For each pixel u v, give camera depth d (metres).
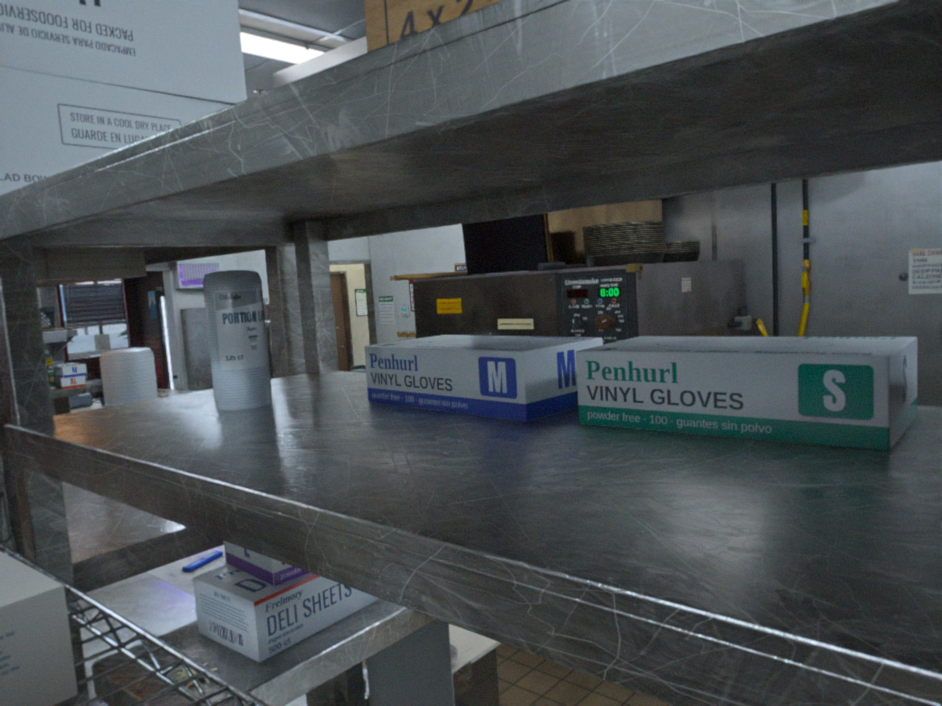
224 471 0.539
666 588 0.297
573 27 0.281
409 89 0.343
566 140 0.571
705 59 0.254
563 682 3.223
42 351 0.817
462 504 0.424
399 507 0.426
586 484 0.449
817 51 0.368
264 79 4.453
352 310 10.157
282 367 1.175
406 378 0.766
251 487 0.490
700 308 3.285
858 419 0.489
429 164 0.646
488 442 0.580
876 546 0.326
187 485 0.543
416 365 0.751
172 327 7.103
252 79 4.437
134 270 1.189
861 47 0.366
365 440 0.617
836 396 0.496
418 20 0.424
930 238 3.212
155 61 0.994
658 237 2.983
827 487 0.414
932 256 3.214
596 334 2.947
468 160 0.637
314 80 0.388
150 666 0.548
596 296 2.925
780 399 0.520
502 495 0.437
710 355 0.549
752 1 0.237
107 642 0.595
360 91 0.365
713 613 0.274
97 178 0.581
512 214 0.876
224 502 0.509
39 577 0.471
